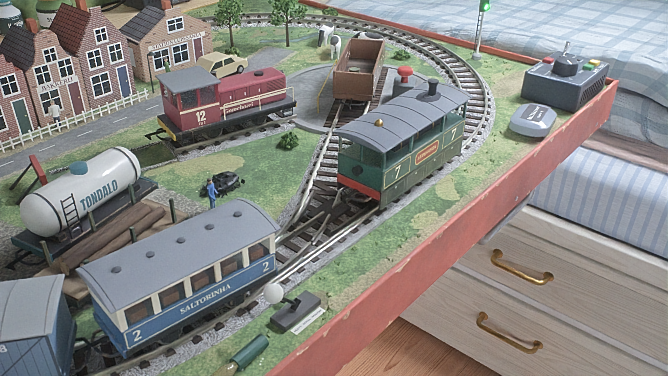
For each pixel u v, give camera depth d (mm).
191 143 711
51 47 756
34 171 694
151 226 562
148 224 555
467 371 1435
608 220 1097
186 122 697
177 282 432
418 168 638
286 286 530
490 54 1019
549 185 1147
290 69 957
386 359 1464
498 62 989
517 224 1193
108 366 453
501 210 703
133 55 904
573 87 814
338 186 634
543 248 1174
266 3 1256
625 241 1104
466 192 665
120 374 449
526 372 1340
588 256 1118
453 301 1398
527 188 749
